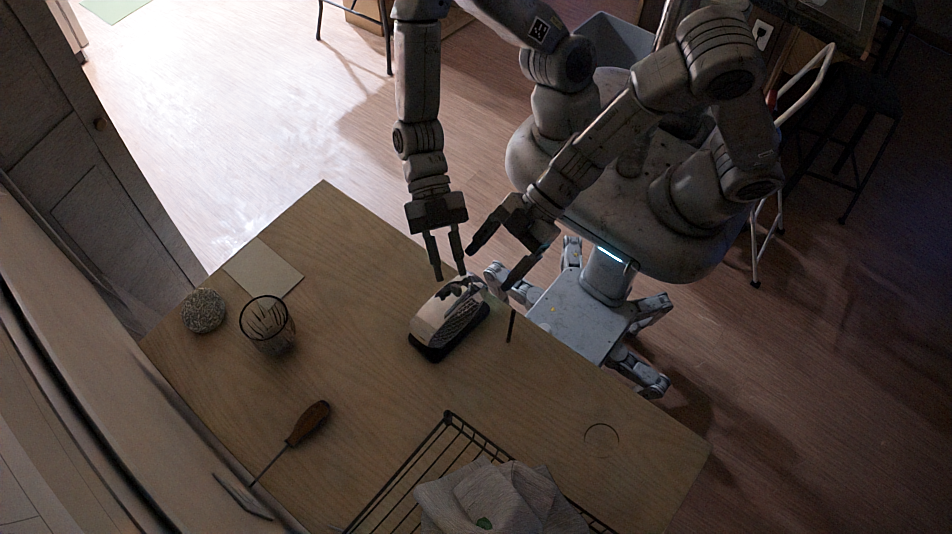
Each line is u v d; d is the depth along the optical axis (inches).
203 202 89.09
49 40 36.31
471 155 95.33
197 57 112.40
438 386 35.75
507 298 75.57
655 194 38.36
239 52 112.75
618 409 35.03
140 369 34.18
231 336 37.27
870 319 78.78
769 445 68.05
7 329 12.87
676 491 32.03
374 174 92.61
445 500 26.15
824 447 67.51
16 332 13.51
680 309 79.53
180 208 88.38
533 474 26.19
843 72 74.65
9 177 38.06
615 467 32.94
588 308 67.44
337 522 30.82
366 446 33.46
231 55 112.23
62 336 19.58
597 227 39.20
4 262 18.70
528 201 32.42
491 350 37.21
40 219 40.10
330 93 104.24
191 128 99.29
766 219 89.42
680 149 42.34
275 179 91.89
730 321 78.51
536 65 37.08
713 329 77.77
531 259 33.19
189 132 98.67
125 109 103.32
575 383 36.00
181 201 89.22
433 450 33.45
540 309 67.26
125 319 48.46
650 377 63.65
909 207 92.95
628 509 31.49
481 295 37.55
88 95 42.61
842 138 102.74
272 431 33.72
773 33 68.64
